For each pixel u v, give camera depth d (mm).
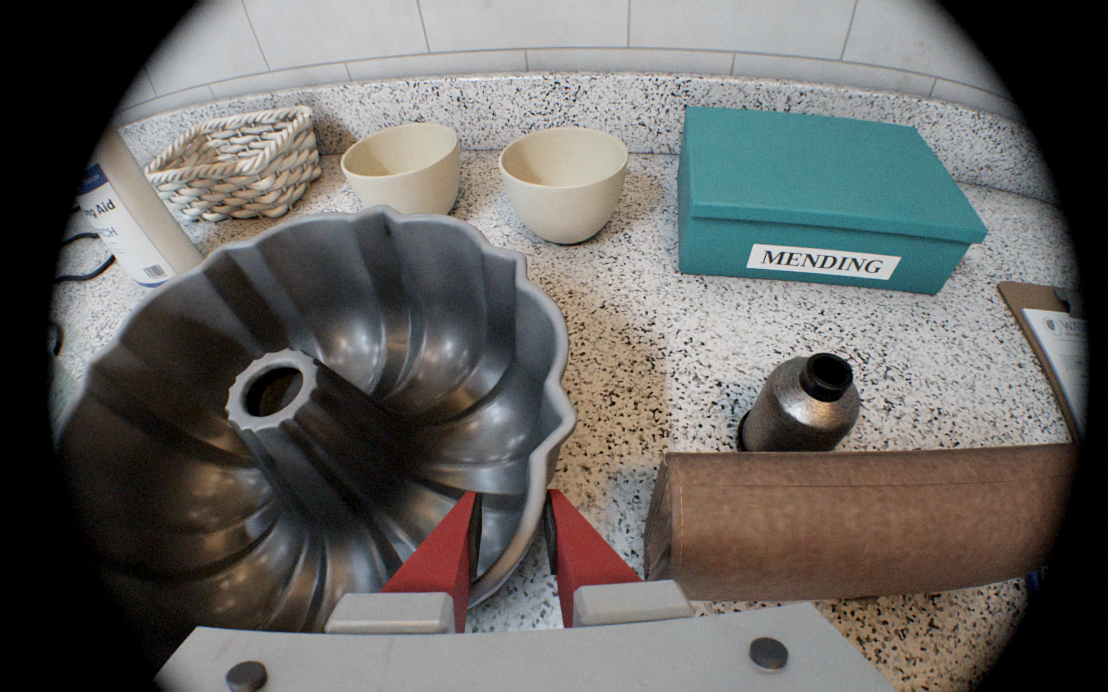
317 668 63
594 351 315
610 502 250
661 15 377
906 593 175
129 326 218
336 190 467
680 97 418
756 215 297
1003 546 132
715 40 387
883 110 390
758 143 342
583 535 129
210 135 473
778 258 329
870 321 318
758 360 302
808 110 406
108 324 368
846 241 307
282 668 62
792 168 319
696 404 285
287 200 435
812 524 138
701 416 279
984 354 294
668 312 333
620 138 461
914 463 145
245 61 446
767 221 300
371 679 62
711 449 266
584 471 262
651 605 87
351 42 426
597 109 440
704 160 329
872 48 363
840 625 204
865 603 209
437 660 67
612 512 246
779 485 144
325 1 393
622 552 233
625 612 86
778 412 214
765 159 327
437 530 131
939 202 290
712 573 145
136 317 222
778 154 331
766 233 314
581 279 360
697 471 149
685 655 69
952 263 303
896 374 289
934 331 309
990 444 253
